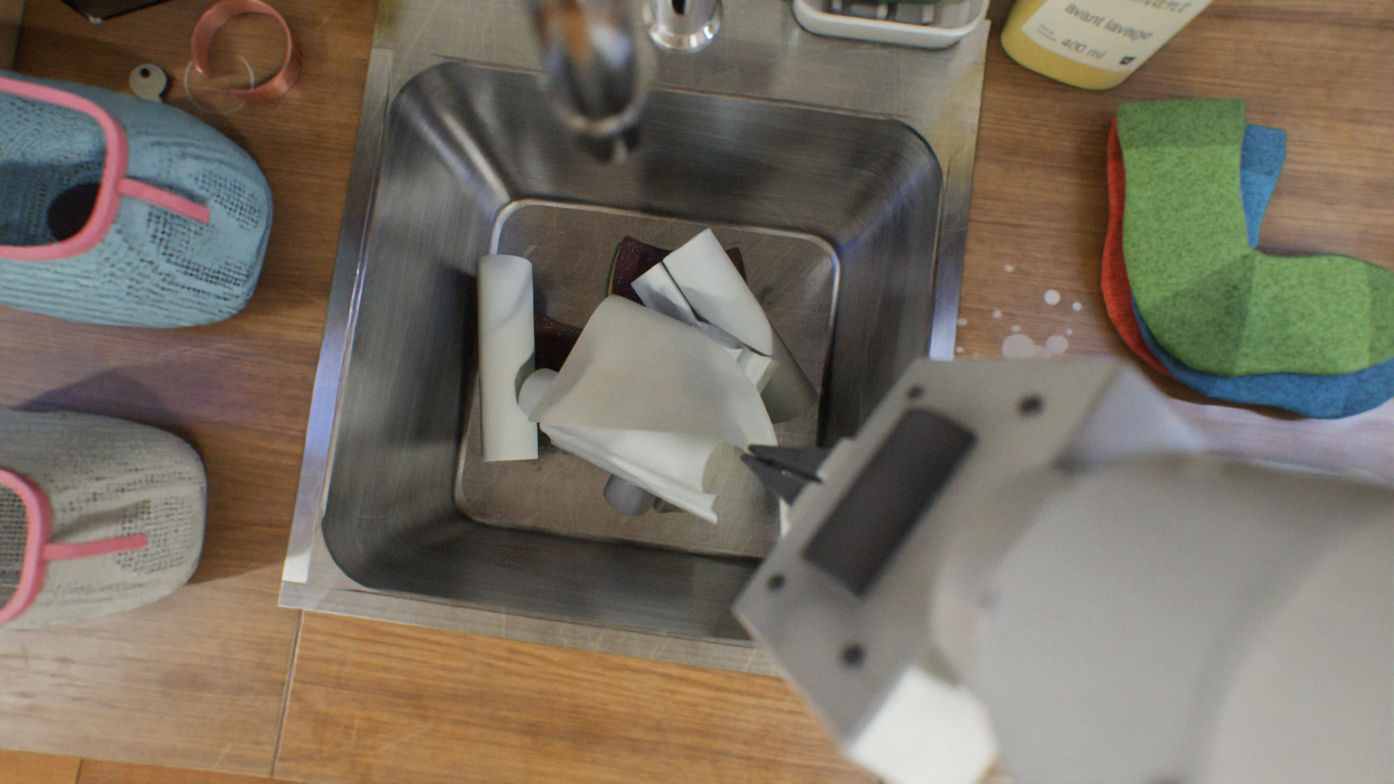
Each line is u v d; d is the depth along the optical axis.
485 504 0.554
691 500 0.444
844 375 0.515
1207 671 0.074
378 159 0.378
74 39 0.382
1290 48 0.380
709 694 0.359
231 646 0.361
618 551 0.526
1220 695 0.072
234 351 0.371
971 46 0.380
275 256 0.374
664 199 0.538
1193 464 0.098
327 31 0.383
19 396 0.370
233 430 0.368
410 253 0.426
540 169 0.511
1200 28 0.381
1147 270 0.353
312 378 0.370
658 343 0.408
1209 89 0.379
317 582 0.362
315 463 0.366
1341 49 0.380
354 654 0.361
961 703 0.137
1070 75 0.371
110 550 0.279
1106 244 0.370
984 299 0.372
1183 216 0.354
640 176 0.500
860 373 0.476
